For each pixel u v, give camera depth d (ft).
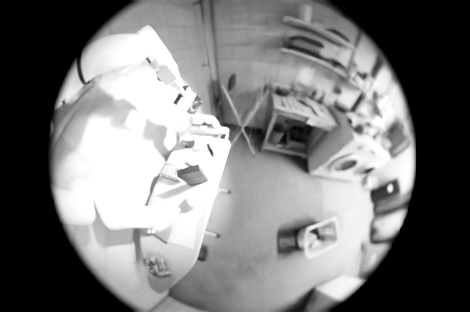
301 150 4.701
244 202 4.008
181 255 0.970
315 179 4.299
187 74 2.151
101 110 0.587
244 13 1.362
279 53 2.490
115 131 0.908
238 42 2.479
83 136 0.357
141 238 1.011
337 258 1.720
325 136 3.189
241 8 1.175
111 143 0.872
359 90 1.843
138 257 1.039
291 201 3.867
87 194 0.268
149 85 1.262
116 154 0.984
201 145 2.045
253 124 6.129
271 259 2.596
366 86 1.244
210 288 1.875
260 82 3.835
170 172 1.555
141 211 0.814
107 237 0.552
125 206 0.607
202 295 1.592
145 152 1.603
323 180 4.212
